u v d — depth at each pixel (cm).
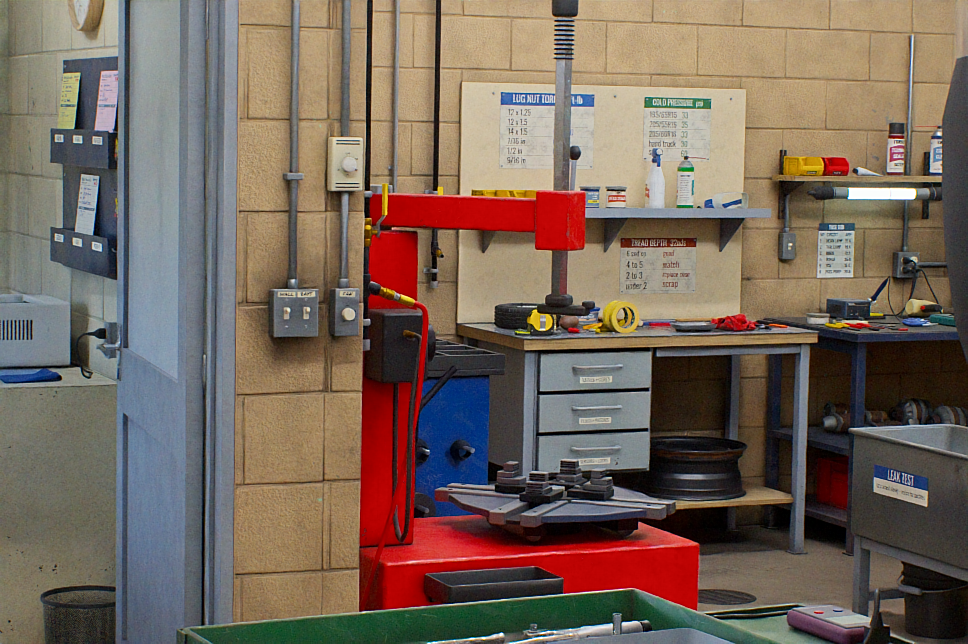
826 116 932.9
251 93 499.5
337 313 507.4
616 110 891.1
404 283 559.1
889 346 955.0
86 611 626.6
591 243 891.7
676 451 863.3
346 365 514.1
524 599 370.5
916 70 948.5
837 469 908.4
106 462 654.9
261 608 510.9
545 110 878.5
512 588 537.6
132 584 595.8
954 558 699.0
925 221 956.9
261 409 506.8
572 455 831.1
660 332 850.4
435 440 710.4
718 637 356.2
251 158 500.8
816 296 938.3
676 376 914.9
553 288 541.6
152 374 555.0
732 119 912.4
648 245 901.8
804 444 872.7
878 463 736.1
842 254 941.4
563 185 539.0
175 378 531.7
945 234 223.2
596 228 892.0
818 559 864.7
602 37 888.3
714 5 907.1
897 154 929.2
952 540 699.8
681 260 908.5
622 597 378.7
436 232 861.6
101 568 657.1
